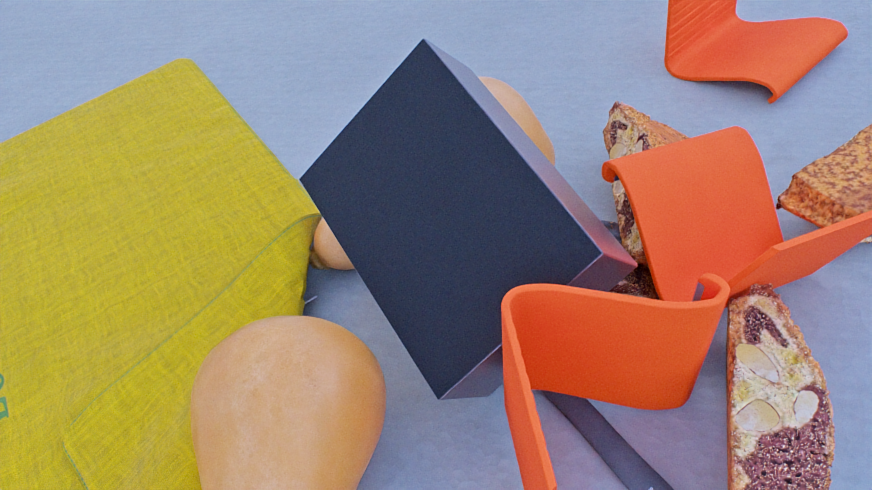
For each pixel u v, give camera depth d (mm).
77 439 312
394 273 276
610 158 340
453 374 257
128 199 447
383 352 317
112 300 381
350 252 288
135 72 581
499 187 257
